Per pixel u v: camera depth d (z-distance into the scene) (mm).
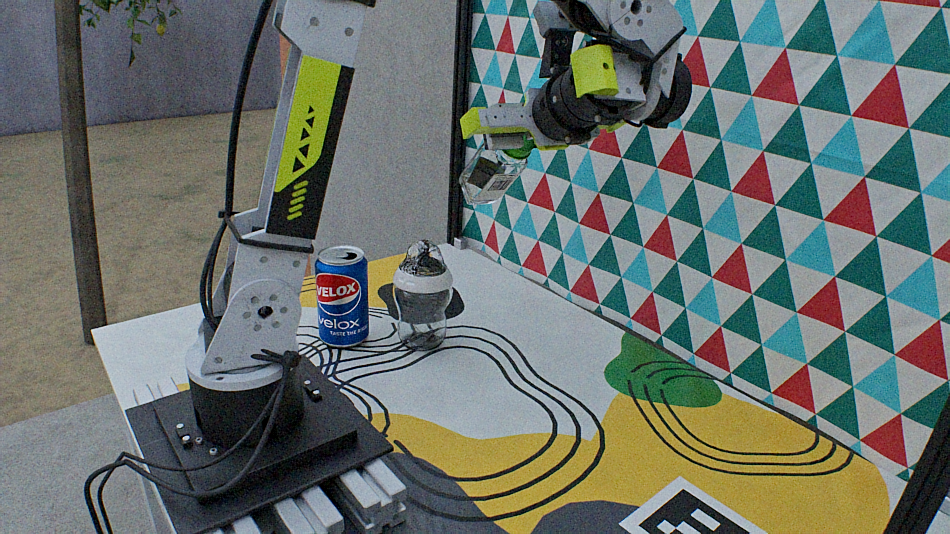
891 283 574
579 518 533
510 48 908
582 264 891
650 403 698
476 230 1083
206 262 480
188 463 476
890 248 568
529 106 613
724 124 677
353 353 756
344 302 728
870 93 550
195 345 513
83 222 2043
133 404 631
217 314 519
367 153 1627
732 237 697
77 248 2073
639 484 576
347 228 1815
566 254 914
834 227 607
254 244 446
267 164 481
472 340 803
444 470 579
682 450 625
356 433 534
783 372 686
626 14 497
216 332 461
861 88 554
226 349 468
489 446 615
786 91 610
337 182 1798
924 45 505
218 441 495
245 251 449
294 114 420
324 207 1904
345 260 724
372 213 1679
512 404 682
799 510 551
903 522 324
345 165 1736
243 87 460
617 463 602
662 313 807
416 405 669
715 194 705
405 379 712
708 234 724
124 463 472
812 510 551
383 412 653
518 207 969
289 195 443
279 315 476
